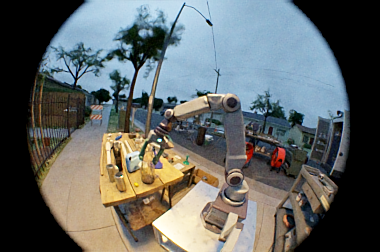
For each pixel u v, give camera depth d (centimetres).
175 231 26.2
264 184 134.5
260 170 196.4
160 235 31.7
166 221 31.3
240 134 28.8
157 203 65.8
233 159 29.8
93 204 43.6
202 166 203.9
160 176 48.6
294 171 129.5
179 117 34.9
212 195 56.1
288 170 144.5
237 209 25.6
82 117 235.9
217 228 26.4
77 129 190.2
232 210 25.4
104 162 42.0
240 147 29.1
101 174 31.1
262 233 36.2
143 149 34.1
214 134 667.5
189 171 121.4
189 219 34.9
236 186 29.7
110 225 34.1
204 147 344.8
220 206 28.1
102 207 47.8
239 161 29.3
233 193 29.2
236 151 29.7
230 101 27.9
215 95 30.4
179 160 128.5
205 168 196.3
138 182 38.6
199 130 340.9
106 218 38.7
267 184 132.6
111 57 249.9
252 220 29.6
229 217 22.2
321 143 108.5
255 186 133.0
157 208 60.1
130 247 22.4
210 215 29.3
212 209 29.0
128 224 45.5
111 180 31.1
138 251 21.6
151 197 71.0
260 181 147.0
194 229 28.5
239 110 28.2
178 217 35.4
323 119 105.9
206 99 31.6
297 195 40.6
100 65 400.5
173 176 51.4
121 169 41.7
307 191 23.6
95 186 67.8
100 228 24.4
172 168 59.8
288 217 32.9
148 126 266.0
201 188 63.3
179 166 111.8
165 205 86.2
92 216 30.1
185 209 41.9
